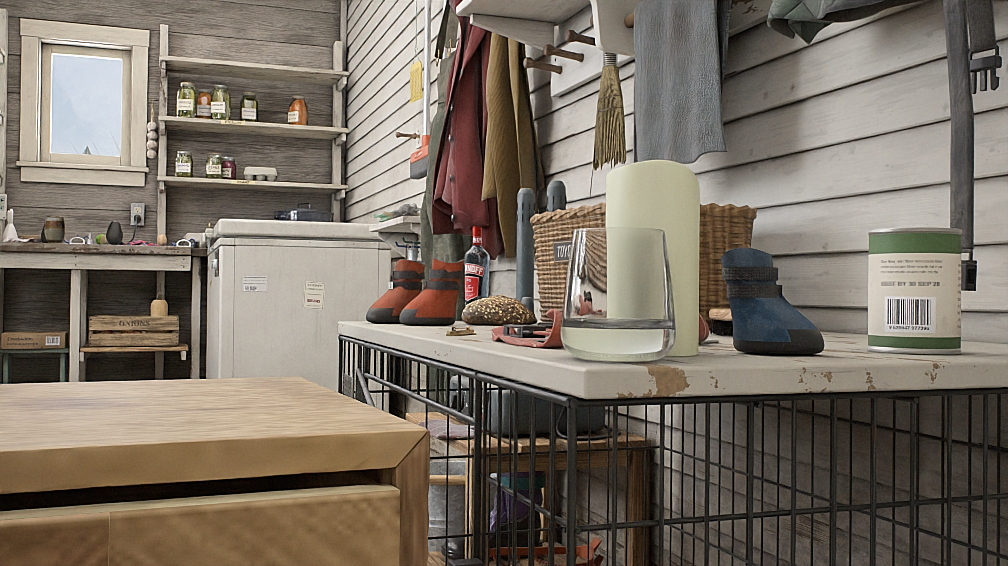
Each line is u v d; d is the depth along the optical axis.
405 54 3.731
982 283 1.069
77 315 4.147
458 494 2.226
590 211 1.307
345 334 1.455
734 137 1.548
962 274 0.929
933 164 1.139
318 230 3.456
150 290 4.665
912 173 1.170
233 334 3.359
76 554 0.444
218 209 4.773
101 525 0.448
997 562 1.004
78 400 0.646
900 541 1.180
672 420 1.658
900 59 1.192
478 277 1.532
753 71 1.504
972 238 0.929
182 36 4.721
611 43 1.651
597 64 1.988
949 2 0.955
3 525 0.432
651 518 1.791
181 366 4.709
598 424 1.817
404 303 1.432
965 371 0.723
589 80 2.057
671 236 0.745
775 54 1.438
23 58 4.470
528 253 2.009
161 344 4.271
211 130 4.682
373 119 4.300
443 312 1.349
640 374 0.633
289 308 3.423
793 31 1.235
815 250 1.342
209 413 0.586
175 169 4.707
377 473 0.551
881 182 1.220
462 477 2.210
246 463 0.488
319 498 0.489
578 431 1.808
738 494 1.527
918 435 1.106
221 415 0.577
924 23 1.159
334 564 0.492
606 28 1.648
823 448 1.324
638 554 1.767
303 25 4.917
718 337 1.096
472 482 1.662
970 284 0.925
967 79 0.934
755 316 0.779
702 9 1.399
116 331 4.462
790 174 1.405
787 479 1.401
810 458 1.348
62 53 4.605
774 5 1.190
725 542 1.557
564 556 2.063
